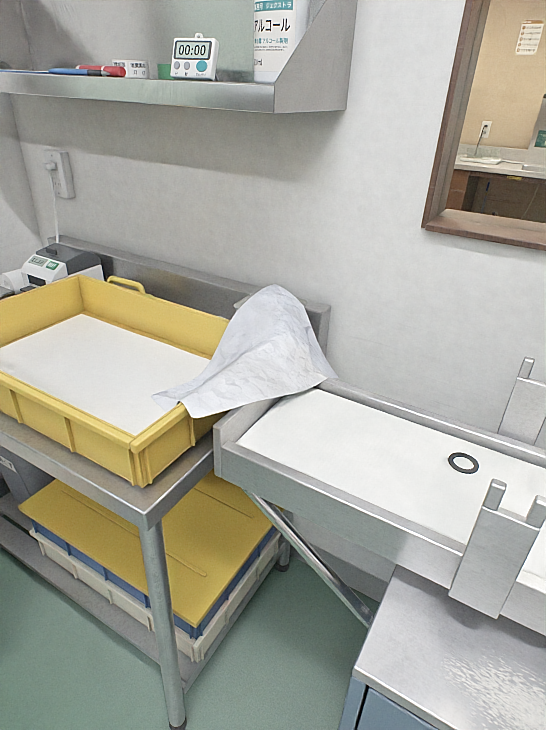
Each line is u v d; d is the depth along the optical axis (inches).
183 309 39.18
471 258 33.91
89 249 52.03
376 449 28.70
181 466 29.01
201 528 46.06
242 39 35.49
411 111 31.87
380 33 30.87
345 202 36.93
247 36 35.20
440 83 30.34
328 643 51.01
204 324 38.64
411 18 29.66
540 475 27.31
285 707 45.62
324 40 28.55
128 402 33.60
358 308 40.32
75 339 41.24
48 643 49.87
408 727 21.40
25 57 46.61
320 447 28.66
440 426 30.79
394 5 29.82
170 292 48.27
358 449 28.64
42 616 52.32
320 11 27.24
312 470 26.93
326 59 29.41
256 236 42.53
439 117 31.18
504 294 33.80
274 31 28.41
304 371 33.90
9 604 53.35
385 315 39.30
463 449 29.02
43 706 44.90
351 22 30.78
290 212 39.76
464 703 20.50
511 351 35.26
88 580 48.02
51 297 42.78
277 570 58.40
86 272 49.24
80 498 48.56
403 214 35.04
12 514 56.42
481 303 34.89
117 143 46.22
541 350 34.13
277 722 44.53
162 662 37.33
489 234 31.97
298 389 32.37
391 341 40.05
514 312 33.97
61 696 45.68
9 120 51.78
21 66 46.54
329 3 27.82
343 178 36.21
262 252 42.93
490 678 21.42
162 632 35.02
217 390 29.27
